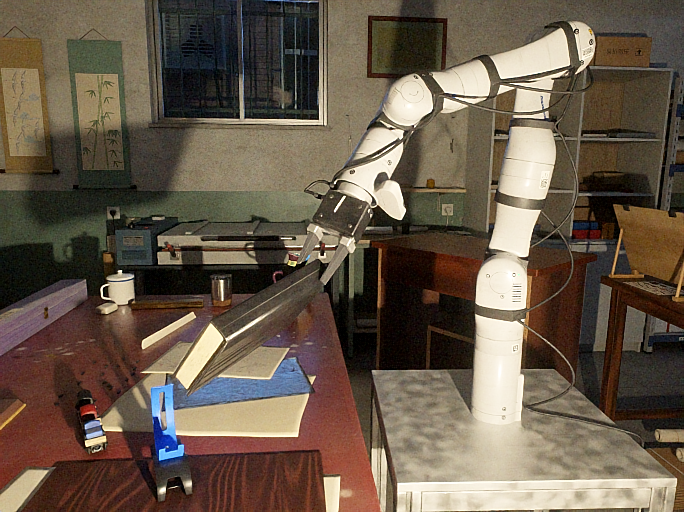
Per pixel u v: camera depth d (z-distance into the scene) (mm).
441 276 2395
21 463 842
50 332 1488
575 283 2326
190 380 667
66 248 3524
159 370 1218
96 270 3570
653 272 2077
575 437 943
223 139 3494
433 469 840
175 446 861
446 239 2790
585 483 816
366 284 3774
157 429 886
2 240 3474
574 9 3560
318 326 1564
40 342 1405
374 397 1186
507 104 3627
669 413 2308
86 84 3334
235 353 675
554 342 2267
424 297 2977
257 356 1315
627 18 3606
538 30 886
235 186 3558
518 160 908
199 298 1875
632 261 2193
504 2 3507
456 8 3484
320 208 760
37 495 757
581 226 3502
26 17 3246
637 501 828
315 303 1821
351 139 3539
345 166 763
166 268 2906
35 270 3531
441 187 3698
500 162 3698
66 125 3383
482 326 971
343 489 782
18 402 1028
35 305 1499
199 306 1758
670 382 3080
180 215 3557
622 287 2087
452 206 3722
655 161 3378
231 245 2918
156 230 2972
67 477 800
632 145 3608
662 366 3325
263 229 3173
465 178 3699
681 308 1767
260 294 655
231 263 2921
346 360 3379
